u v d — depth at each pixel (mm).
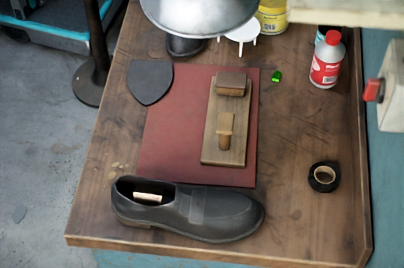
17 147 1998
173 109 1288
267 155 1218
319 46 1259
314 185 1158
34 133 2032
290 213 1138
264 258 1088
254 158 1209
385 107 816
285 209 1143
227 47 1402
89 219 1136
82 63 2223
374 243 1022
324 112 1283
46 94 2135
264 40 1415
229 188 1173
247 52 1392
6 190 1898
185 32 936
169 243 1104
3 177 1928
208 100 1302
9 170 1944
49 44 2200
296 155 1217
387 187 967
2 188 1903
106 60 2047
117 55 1391
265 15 1376
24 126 2050
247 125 1243
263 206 1148
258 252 1091
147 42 1415
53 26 2139
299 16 654
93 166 1207
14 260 1755
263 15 1379
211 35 934
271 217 1133
